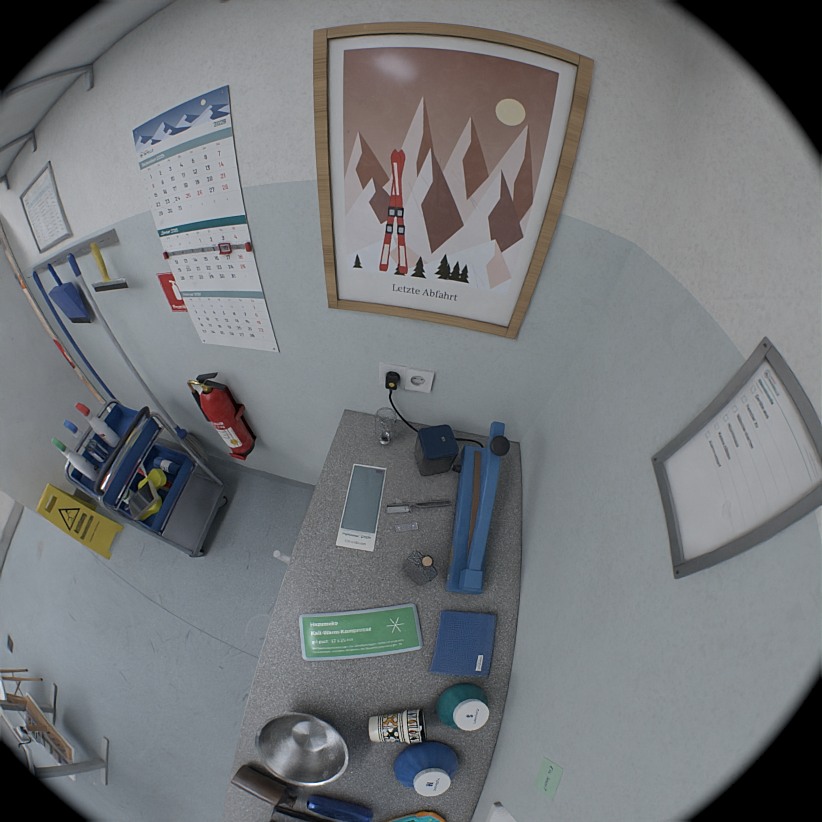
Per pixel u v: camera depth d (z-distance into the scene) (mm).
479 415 871
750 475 141
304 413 1067
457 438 918
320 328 733
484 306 583
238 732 797
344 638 553
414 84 266
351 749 380
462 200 420
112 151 319
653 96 139
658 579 240
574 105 221
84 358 1038
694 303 243
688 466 243
